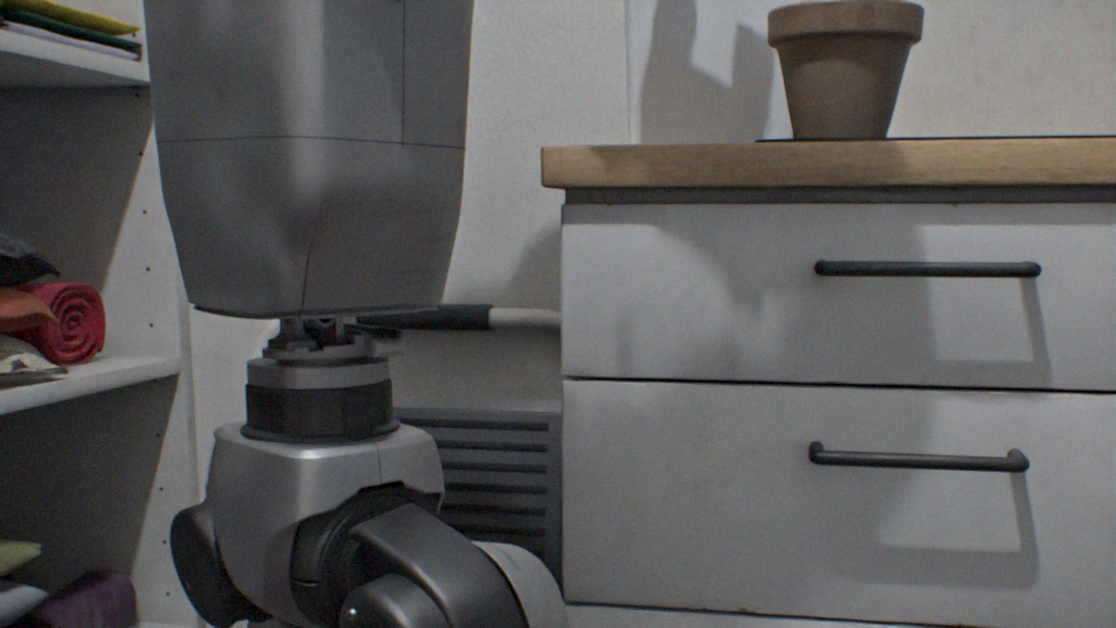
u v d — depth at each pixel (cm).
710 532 79.2
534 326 121.7
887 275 71.0
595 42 118.0
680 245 76.6
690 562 79.8
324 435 66.3
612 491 80.1
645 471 79.4
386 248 63.3
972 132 112.5
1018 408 74.1
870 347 75.3
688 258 76.6
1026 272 69.3
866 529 77.2
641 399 78.7
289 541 64.3
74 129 128.3
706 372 77.6
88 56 112.4
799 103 83.1
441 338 126.1
